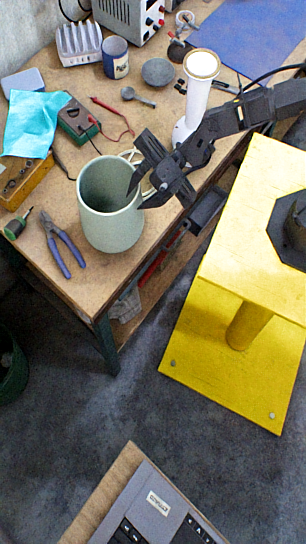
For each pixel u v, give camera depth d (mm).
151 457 1477
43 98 1075
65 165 990
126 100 1076
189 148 662
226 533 1379
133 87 1095
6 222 925
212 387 1564
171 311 1704
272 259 904
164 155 714
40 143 959
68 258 887
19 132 1031
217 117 629
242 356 1613
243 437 1502
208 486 1437
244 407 1534
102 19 1168
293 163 1011
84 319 1460
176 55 1121
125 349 1640
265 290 874
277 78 1105
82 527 768
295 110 598
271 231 923
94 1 1140
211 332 1653
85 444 1496
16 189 911
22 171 936
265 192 977
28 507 1414
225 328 1660
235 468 1460
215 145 1013
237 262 901
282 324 1665
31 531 1385
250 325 1365
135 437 1505
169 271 1538
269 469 1458
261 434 1506
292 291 873
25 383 1554
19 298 1732
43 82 1104
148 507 766
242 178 994
